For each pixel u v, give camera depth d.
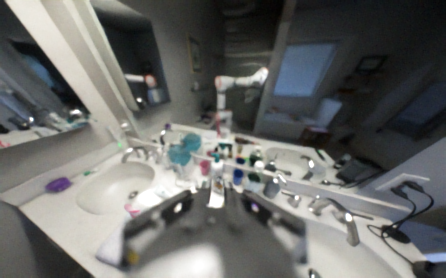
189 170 0.646
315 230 0.488
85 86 0.611
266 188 0.516
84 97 0.615
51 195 0.523
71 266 0.695
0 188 0.440
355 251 0.420
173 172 0.664
